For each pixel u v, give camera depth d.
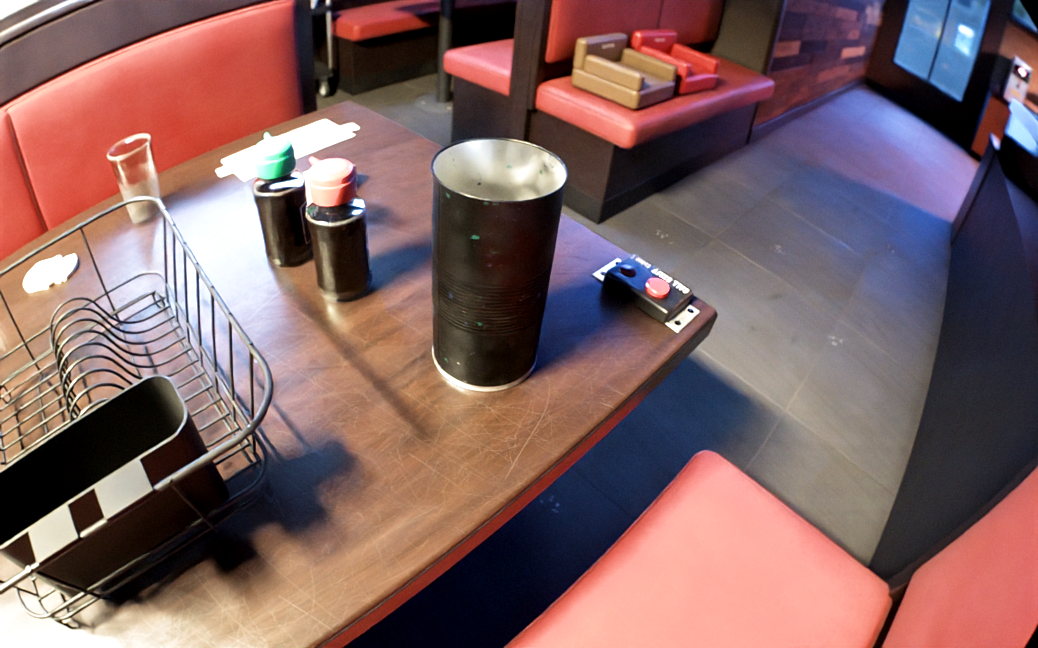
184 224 0.657
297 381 0.489
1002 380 0.862
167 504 0.305
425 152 0.820
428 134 2.503
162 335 0.476
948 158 3.753
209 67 0.984
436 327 0.480
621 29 1.974
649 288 0.581
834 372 1.578
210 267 0.596
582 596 0.635
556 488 1.249
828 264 2.031
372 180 0.750
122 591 0.315
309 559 0.369
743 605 0.615
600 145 1.844
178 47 0.901
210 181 0.740
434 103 2.767
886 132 3.750
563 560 1.118
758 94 2.368
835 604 0.602
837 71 3.804
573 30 1.790
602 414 0.490
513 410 0.487
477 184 0.457
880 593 0.610
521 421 0.479
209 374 0.483
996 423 0.789
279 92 1.162
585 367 0.529
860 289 1.931
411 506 0.411
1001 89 3.664
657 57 1.931
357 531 0.391
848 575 0.636
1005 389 0.820
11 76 0.642
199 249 0.620
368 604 0.350
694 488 0.755
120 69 0.826
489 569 1.093
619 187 1.998
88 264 0.588
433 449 0.451
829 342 1.681
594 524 1.185
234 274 0.589
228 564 0.354
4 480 0.238
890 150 3.385
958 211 2.537
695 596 0.628
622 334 0.565
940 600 0.402
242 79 1.067
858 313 1.815
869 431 1.405
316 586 0.354
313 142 0.830
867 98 4.580
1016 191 1.292
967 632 0.302
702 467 0.785
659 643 0.581
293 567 0.362
